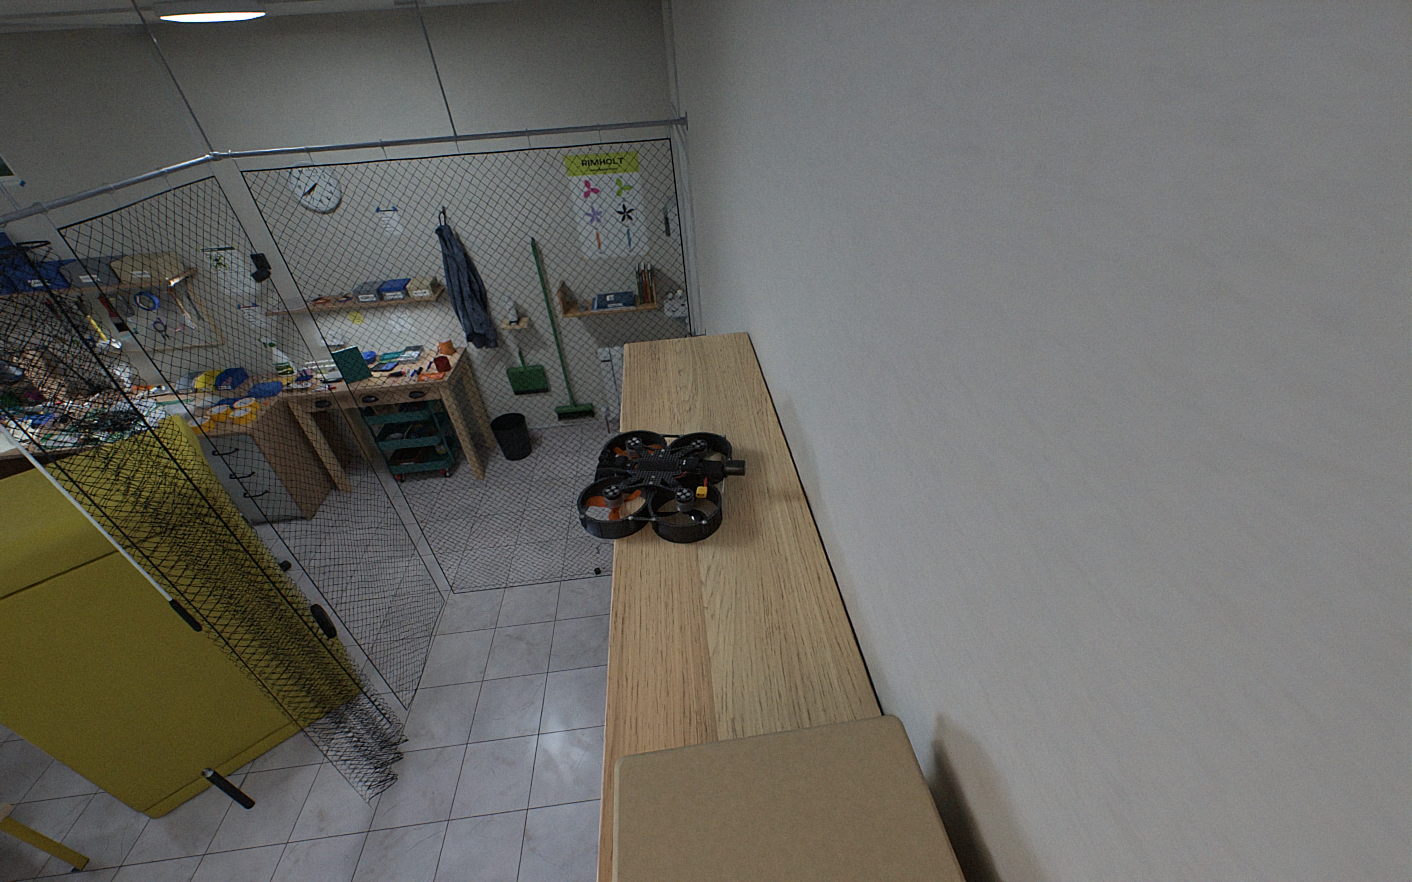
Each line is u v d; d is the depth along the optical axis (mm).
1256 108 114
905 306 295
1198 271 130
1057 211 174
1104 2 148
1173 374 140
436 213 3412
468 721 2597
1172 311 138
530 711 2619
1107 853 184
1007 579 226
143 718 2141
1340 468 106
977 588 251
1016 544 217
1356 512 104
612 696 432
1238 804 135
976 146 214
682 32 1671
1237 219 120
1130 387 153
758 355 848
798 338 560
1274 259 113
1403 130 92
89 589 1882
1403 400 96
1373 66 95
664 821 277
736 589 508
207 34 2823
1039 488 198
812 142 434
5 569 1729
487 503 3813
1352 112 98
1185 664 145
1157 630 153
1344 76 99
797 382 588
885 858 260
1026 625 216
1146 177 141
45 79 2857
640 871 261
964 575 262
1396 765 102
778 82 524
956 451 257
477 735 2542
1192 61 126
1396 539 99
